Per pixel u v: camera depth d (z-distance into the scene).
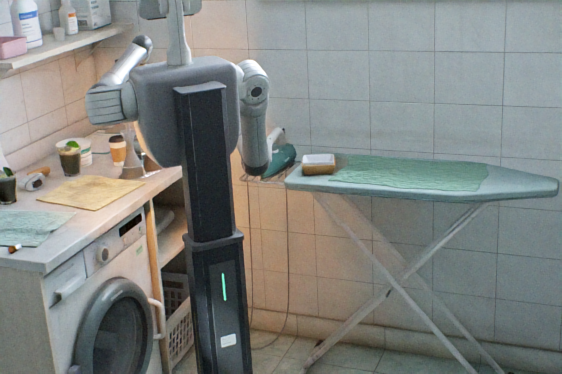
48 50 2.900
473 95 2.996
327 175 2.973
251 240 3.576
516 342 3.253
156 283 3.006
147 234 2.947
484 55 2.933
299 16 3.153
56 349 2.486
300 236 3.474
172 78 2.266
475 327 3.300
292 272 3.550
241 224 3.569
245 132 2.590
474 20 2.907
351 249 3.401
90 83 3.570
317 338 3.606
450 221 3.192
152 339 2.938
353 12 3.066
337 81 3.180
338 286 3.484
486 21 2.892
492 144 3.028
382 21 3.035
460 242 3.204
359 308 3.480
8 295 2.416
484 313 3.265
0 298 2.433
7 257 2.369
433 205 3.198
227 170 2.297
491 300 3.235
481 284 3.229
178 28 2.299
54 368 2.443
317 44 3.162
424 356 3.415
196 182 2.269
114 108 2.289
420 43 3.007
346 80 3.165
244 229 3.572
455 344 3.351
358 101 3.174
